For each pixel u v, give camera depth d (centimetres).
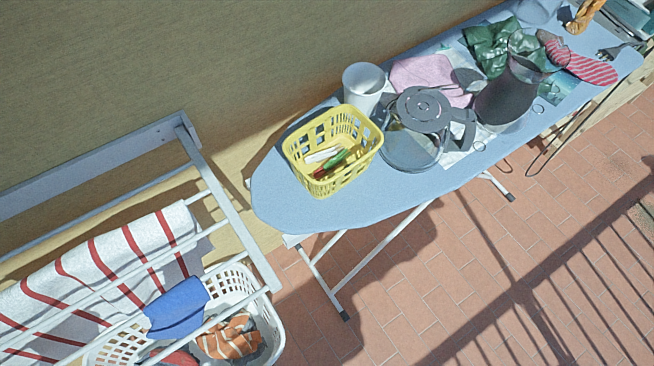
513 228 179.3
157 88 73.3
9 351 73.5
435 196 87.1
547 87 95.9
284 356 150.5
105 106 69.7
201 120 86.2
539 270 170.4
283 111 101.0
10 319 65.7
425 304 161.7
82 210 85.6
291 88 95.9
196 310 69.9
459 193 186.9
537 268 170.8
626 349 156.3
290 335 154.2
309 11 80.8
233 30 73.5
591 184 191.9
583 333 158.6
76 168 74.5
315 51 91.0
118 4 58.2
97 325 88.2
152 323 71.1
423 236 175.9
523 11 116.9
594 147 202.5
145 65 68.3
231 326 146.4
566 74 105.0
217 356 139.8
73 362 139.1
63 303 74.0
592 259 173.6
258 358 149.5
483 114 92.1
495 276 168.4
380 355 151.9
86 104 67.3
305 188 86.0
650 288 168.4
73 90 64.1
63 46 58.1
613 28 116.5
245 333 148.5
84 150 74.2
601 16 118.8
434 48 108.2
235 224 70.8
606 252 175.4
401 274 167.3
